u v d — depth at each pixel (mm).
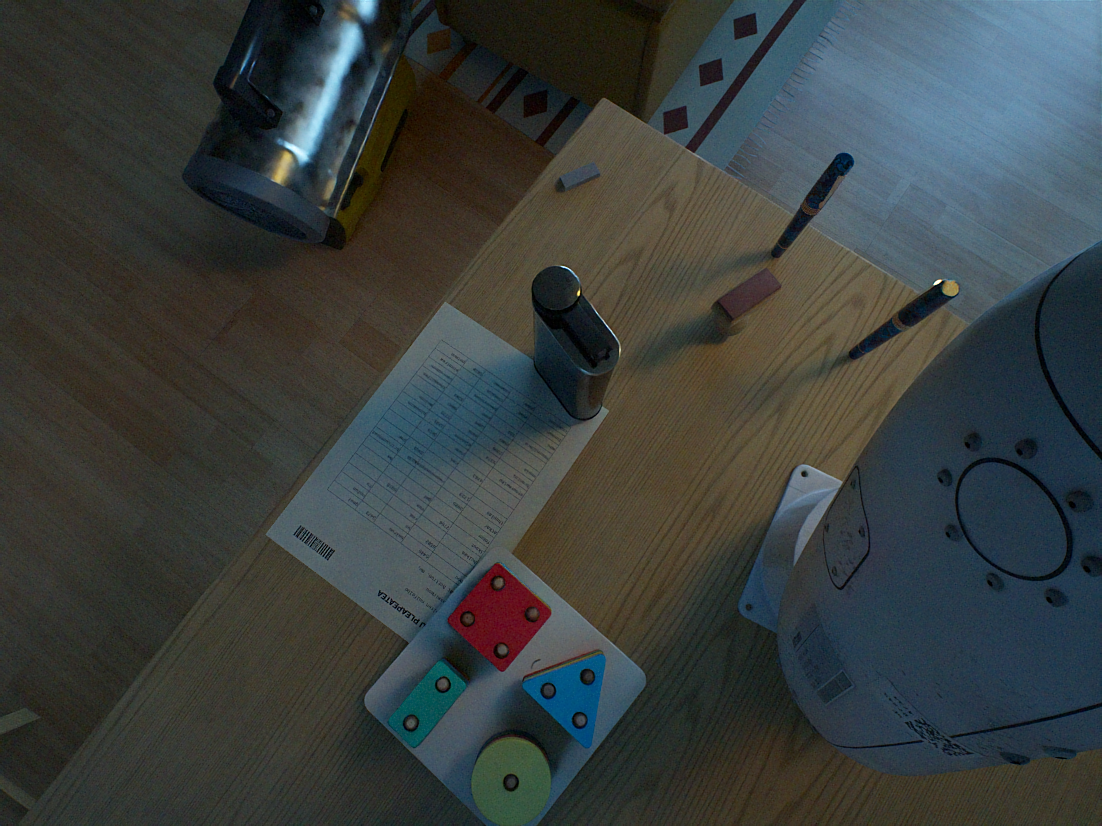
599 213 606
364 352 1351
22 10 1534
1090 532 105
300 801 499
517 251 598
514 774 468
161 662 521
